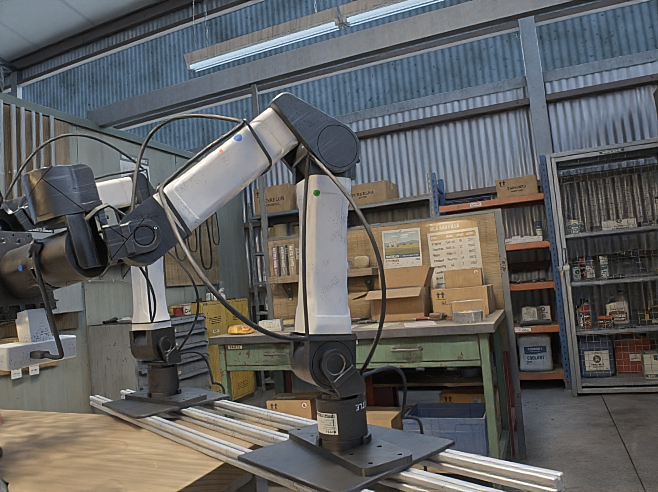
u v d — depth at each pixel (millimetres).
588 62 4835
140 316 1018
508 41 5120
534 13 2907
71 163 3887
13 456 797
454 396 3256
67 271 511
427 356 2357
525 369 4521
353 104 5767
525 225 5018
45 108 3688
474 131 5234
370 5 3262
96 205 529
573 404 3848
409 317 2780
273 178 6120
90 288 3932
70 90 7529
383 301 552
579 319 4333
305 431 697
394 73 5578
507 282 2903
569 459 2769
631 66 4680
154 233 537
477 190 5100
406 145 5508
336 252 636
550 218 4401
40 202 508
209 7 6582
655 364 3943
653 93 4493
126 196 988
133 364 3651
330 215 637
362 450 597
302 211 650
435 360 2343
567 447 2956
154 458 744
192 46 6664
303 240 597
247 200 6250
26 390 3334
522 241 4523
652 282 4563
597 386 4340
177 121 6711
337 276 634
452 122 5330
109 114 4096
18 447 849
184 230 556
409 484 552
